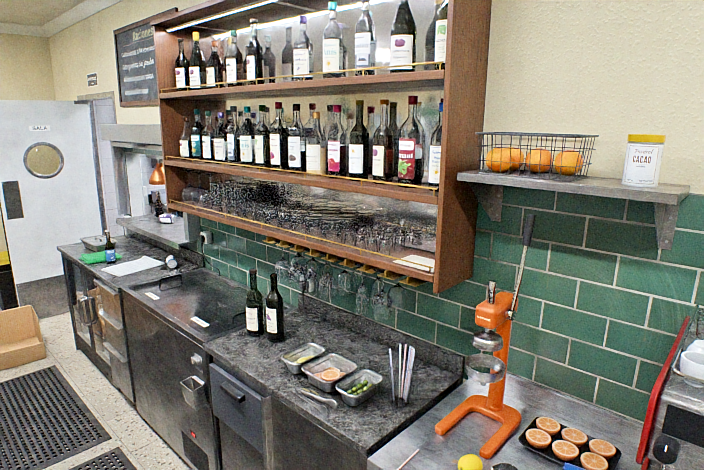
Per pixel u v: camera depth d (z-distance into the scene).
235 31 2.188
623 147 1.251
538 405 1.538
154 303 2.459
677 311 1.225
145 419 2.754
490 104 1.497
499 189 1.524
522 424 1.457
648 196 1.042
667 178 1.190
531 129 1.419
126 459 2.499
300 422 1.569
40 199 4.092
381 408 1.543
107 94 3.705
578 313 1.415
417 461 1.297
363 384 1.623
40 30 4.490
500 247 1.561
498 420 1.467
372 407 1.548
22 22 4.269
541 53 1.357
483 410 1.502
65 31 4.199
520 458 1.306
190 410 2.243
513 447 1.352
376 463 1.289
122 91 3.464
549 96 1.364
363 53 1.638
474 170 1.433
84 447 2.578
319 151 1.901
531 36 1.368
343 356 1.887
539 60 1.365
